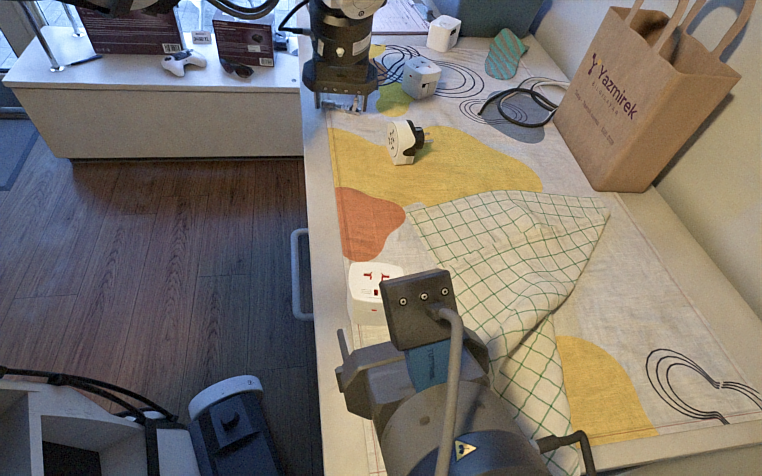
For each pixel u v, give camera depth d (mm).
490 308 517
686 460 704
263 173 1902
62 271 1467
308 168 642
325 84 656
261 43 1624
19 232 1547
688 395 477
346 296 507
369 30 572
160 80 1554
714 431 455
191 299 1461
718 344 527
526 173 699
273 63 1692
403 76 795
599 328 520
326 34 554
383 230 579
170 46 1645
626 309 544
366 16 514
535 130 785
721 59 614
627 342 512
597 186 684
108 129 1659
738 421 465
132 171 1812
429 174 666
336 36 553
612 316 535
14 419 411
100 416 480
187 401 1247
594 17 867
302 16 972
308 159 655
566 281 550
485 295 529
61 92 1513
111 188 1736
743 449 610
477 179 673
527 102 846
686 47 622
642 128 591
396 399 277
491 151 725
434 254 562
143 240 1592
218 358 1341
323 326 478
